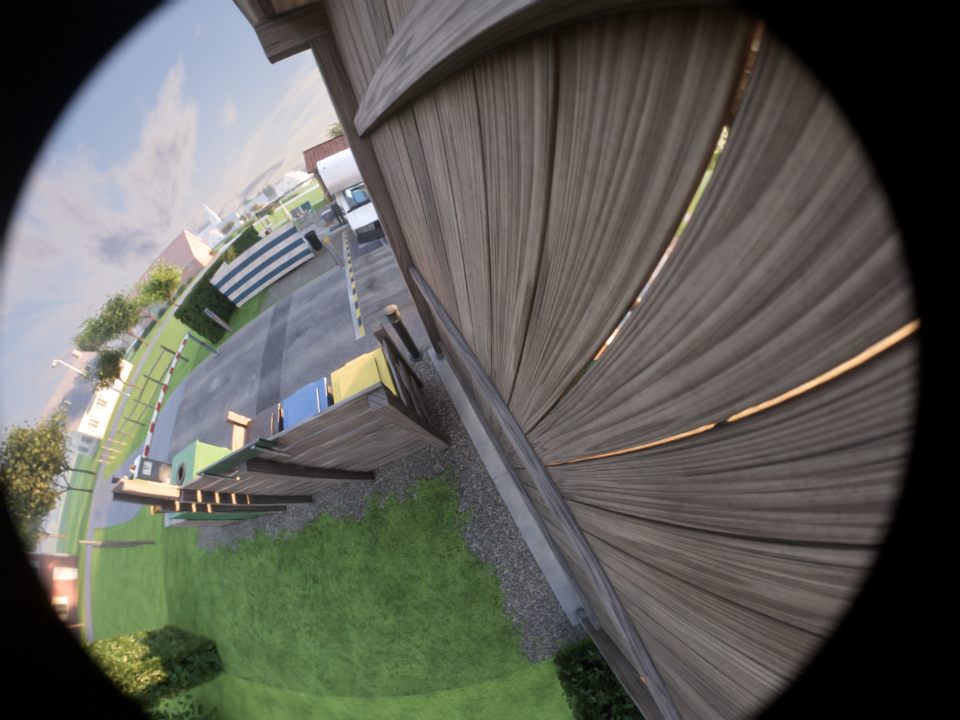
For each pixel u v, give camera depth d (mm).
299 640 890
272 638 848
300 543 1497
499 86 105
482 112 144
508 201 213
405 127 309
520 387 517
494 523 1469
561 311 238
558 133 103
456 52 74
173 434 2614
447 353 1990
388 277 3430
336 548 1471
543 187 156
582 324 212
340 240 5041
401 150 410
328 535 1541
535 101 95
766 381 52
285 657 735
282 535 1543
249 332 3660
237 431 1308
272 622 966
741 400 70
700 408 104
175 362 2393
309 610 1103
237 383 2884
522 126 124
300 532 1562
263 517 1654
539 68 69
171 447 2430
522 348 411
